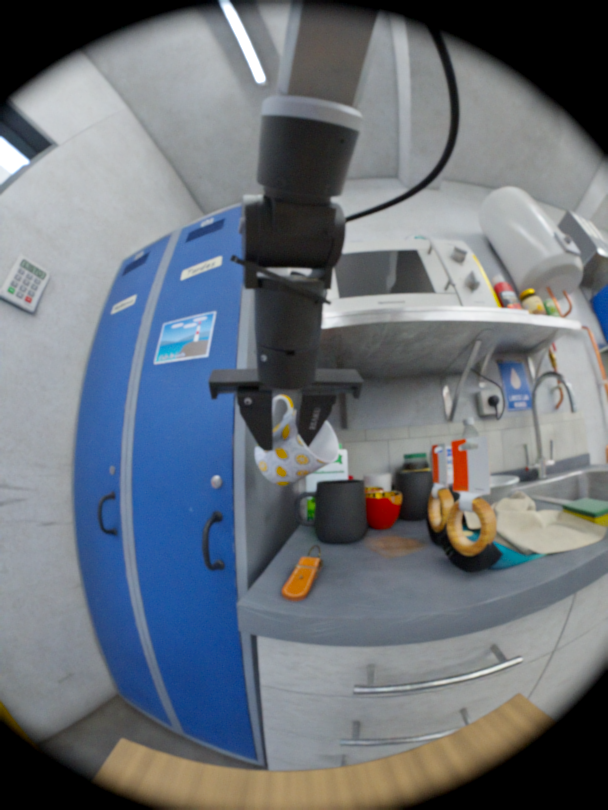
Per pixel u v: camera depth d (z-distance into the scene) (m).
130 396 0.472
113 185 0.553
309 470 0.273
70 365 0.558
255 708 0.244
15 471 0.359
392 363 0.633
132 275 0.605
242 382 0.211
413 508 0.412
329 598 0.185
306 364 0.189
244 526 0.342
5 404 0.346
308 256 0.139
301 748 0.120
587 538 0.100
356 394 0.223
